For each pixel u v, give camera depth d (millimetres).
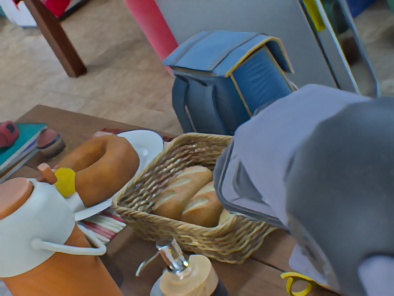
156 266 1173
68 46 4671
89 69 4747
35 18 4644
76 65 4707
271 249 1068
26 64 5594
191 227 1058
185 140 1320
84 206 1445
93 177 1411
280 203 392
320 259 317
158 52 3886
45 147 1730
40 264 917
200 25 2332
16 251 904
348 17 2660
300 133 369
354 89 2316
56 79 4914
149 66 4254
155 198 1289
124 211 1194
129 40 4844
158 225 1141
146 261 890
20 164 1799
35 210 910
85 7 6176
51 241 916
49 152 1741
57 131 1877
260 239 1077
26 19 6348
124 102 3982
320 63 2299
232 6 2273
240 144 418
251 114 1637
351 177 298
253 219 627
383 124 304
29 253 906
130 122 3719
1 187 965
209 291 899
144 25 3789
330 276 318
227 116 1682
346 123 314
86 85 4517
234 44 1673
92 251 939
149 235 1213
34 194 927
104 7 5868
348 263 302
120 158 1431
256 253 1077
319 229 307
